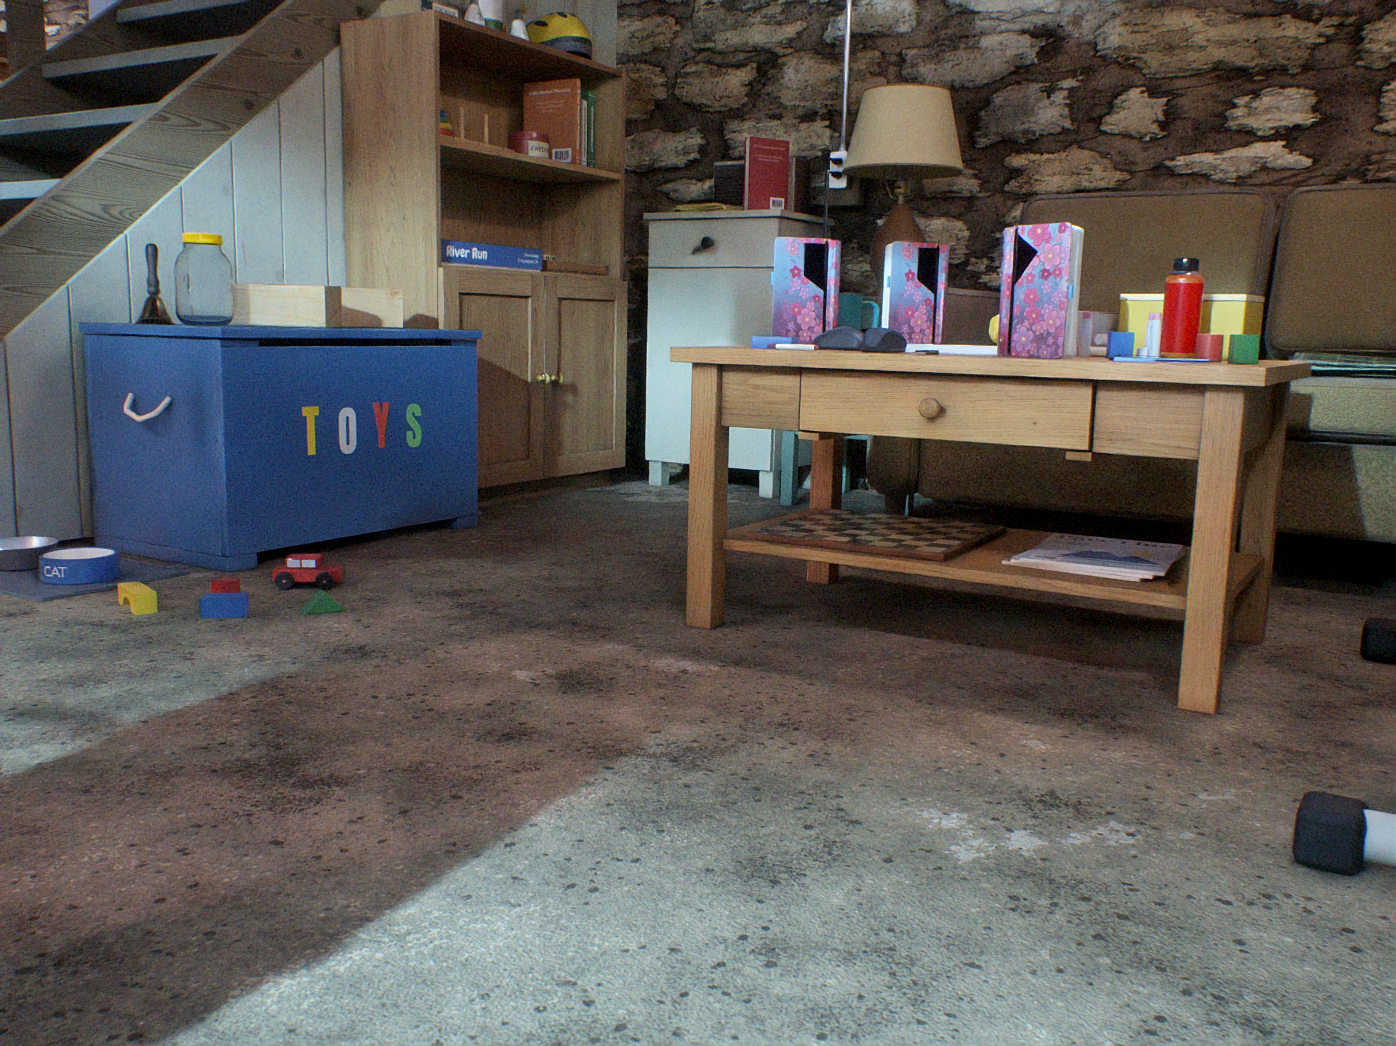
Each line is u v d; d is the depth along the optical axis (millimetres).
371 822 1233
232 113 2899
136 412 2490
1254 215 2921
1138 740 1538
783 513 3337
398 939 1002
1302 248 2845
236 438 2386
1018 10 3448
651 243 3708
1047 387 1717
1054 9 3409
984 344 3141
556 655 1865
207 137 2849
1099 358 1852
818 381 1897
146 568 2405
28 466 2550
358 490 2667
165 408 2426
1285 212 2898
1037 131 3455
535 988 933
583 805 1289
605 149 3672
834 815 1278
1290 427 2408
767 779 1375
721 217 3562
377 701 1621
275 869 1123
